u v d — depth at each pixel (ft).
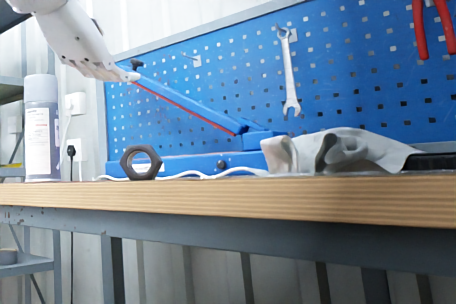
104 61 1.694
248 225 1.507
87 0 6.415
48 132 2.642
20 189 2.416
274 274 3.950
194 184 1.528
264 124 3.624
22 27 7.897
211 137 4.011
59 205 2.124
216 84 4.023
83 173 6.185
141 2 5.602
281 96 3.534
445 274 1.090
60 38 1.707
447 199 0.991
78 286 6.040
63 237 6.312
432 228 1.118
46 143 2.625
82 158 5.460
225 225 1.576
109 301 4.570
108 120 5.127
